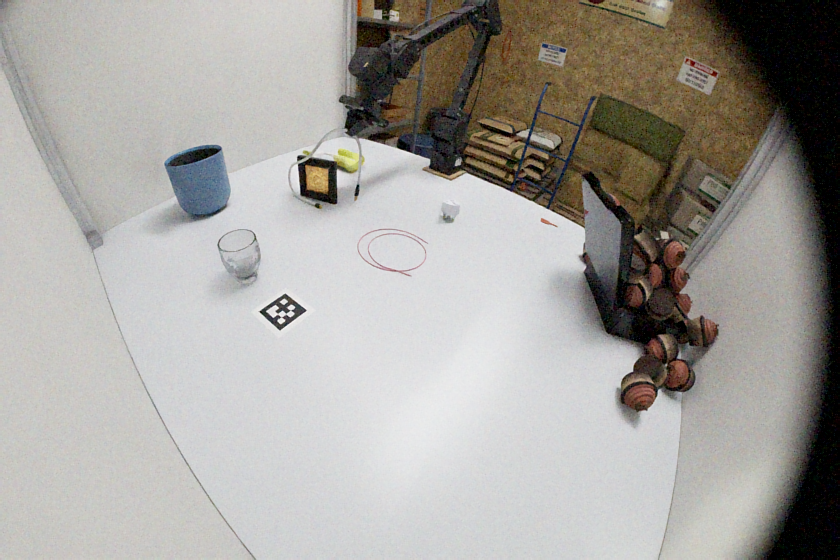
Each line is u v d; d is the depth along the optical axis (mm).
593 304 529
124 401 272
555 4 1758
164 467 251
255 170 942
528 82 2515
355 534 287
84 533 88
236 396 402
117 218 730
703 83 1201
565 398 392
